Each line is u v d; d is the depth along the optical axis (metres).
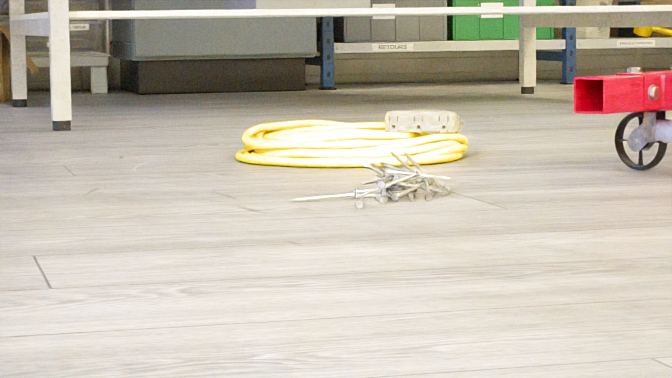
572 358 0.989
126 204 1.871
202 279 1.314
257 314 1.152
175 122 3.427
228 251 1.474
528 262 1.383
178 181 2.137
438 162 2.347
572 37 5.164
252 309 1.173
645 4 5.438
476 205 1.815
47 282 1.308
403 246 1.492
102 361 0.998
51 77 3.191
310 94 4.681
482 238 1.539
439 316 1.135
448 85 5.207
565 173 2.179
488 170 2.237
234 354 1.014
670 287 1.244
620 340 1.042
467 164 2.334
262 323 1.118
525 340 1.046
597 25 4.044
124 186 2.080
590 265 1.361
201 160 2.462
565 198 1.874
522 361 0.982
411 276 1.315
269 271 1.352
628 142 2.191
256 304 1.194
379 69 5.460
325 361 0.990
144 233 1.608
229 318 1.138
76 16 3.219
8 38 4.356
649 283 1.265
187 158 2.502
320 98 4.426
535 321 1.112
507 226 1.626
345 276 1.320
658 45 5.242
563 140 2.774
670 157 2.408
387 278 1.307
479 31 5.117
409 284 1.275
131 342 1.056
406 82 5.489
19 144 2.847
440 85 5.215
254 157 2.372
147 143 2.830
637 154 2.469
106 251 1.484
